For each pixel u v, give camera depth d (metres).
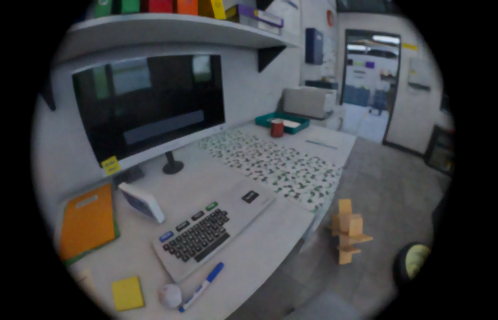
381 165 1.769
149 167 0.665
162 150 0.511
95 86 0.295
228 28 0.517
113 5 0.327
